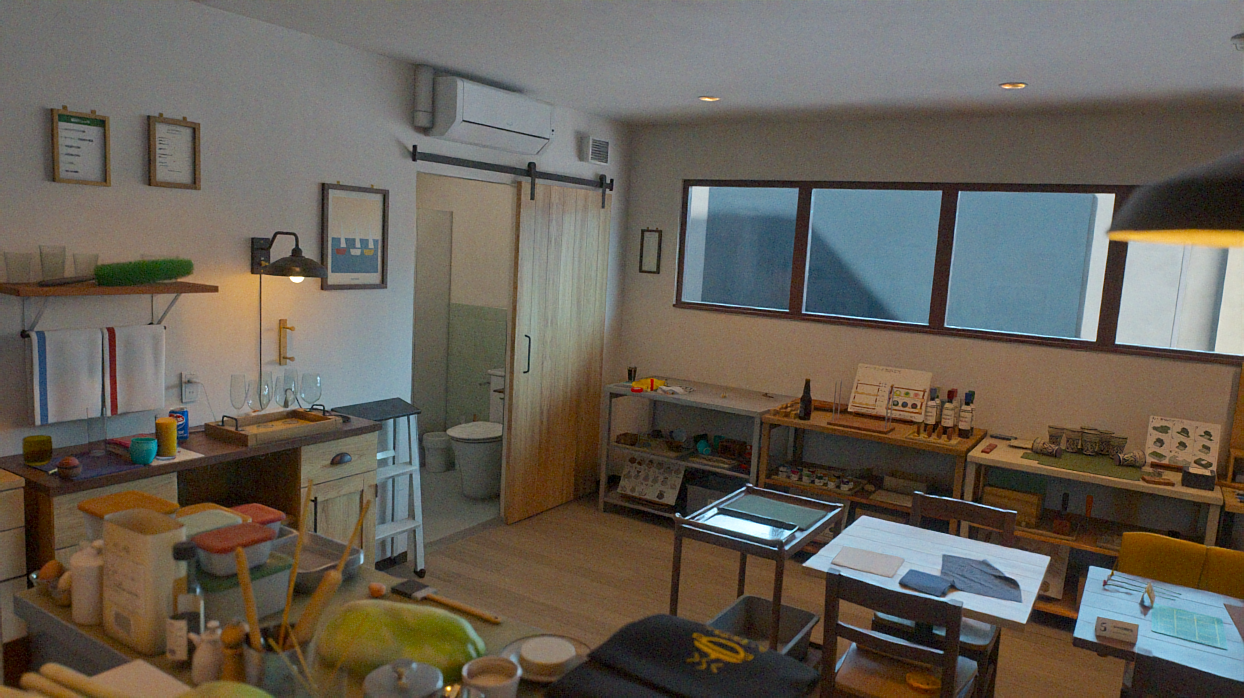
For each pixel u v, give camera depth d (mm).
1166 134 4149
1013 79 3612
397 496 4223
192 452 2945
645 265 5768
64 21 2772
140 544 1358
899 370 4846
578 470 5579
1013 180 4527
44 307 2715
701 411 5638
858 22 2870
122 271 2821
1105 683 3541
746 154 5322
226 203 3324
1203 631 2383
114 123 2939
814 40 3148
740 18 2907
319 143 3652
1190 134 4098
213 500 3417
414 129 4097
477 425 5605
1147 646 2272
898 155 4832
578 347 5410
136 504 1642
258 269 3456
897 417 4721
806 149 5114
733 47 3333
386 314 4086
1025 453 4229
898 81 3792
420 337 6003
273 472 3345
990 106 4266
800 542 2931
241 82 3317
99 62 2876
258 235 3458
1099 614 2465
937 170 4727
